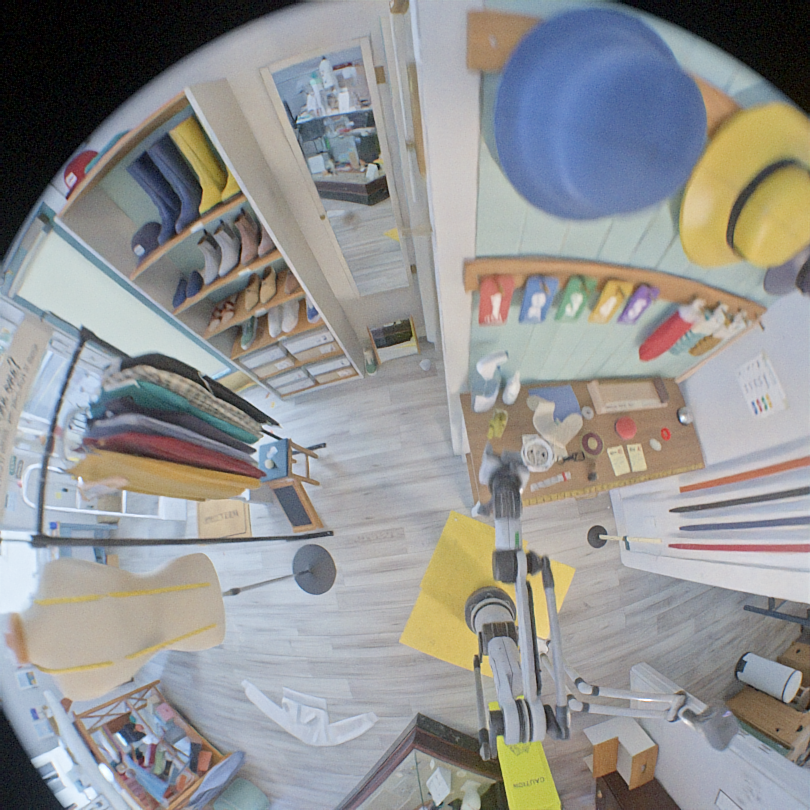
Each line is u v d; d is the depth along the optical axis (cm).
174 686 136.4
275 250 69.8
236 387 181.2
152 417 48.5
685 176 10.3
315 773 129.1
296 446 144.4
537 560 36.4
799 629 136.4
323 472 170.4
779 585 48.3
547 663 55.9
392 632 153.2
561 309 46.5
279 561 160.4
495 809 81.3
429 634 72.3
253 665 146.3
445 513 165.5
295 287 92.3
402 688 146.4
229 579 157.6
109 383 36.2
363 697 144.7
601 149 10.3
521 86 7.9
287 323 113.0
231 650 147.6
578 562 159.4
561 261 36.1
